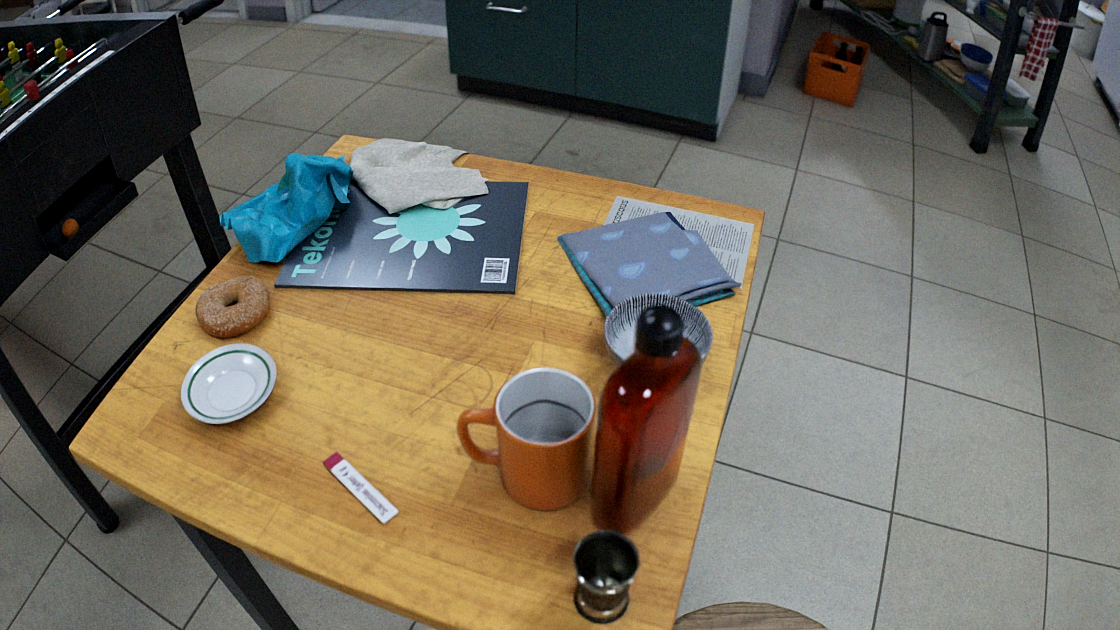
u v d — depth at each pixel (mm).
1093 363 1722
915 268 1998
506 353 747
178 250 2038
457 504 620
